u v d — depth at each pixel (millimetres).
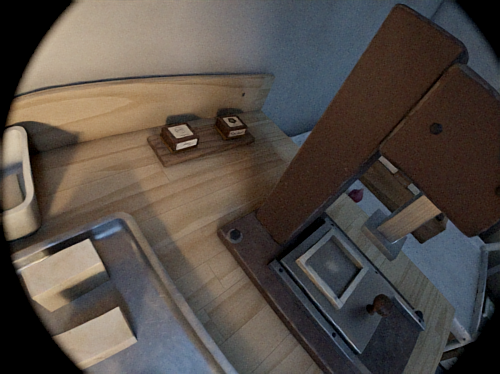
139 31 282
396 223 211
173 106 385
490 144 122
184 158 361
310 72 632
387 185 620
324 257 306
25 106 222
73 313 190
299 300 262
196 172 364
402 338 285
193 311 239
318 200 238
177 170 353
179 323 223
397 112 160
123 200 288
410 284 380
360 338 249
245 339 239
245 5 352
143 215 287
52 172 271
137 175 320
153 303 226
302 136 678
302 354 249
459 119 131
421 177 158
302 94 698
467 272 598
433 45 130
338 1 474
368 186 661
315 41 539
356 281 289
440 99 135
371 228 226
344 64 721
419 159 156
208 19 333
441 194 152
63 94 250
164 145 359
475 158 131
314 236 323
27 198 182
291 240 326
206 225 312
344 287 287
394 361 260
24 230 199
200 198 336
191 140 357
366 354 255
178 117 412
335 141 203
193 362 205
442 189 151
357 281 289
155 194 312
